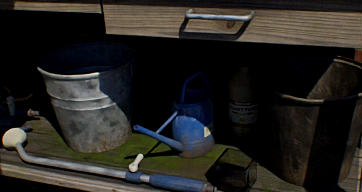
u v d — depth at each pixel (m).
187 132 1.288
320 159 1.116
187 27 0.955
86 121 1.319
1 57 1.689
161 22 0.971
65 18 1.677
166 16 0.961
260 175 1.229
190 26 0.952
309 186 1.166
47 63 1.407
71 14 1.661
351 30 0.846
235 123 1.377
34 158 1.316
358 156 1.282
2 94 1.713
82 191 1.730
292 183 1.183
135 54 1.353
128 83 1.341
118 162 1.328
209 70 1.563
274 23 0.889
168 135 1.445
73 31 1.694
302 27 0.874
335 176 1.154
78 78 1.239
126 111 1.373
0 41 1.677
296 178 1.167
